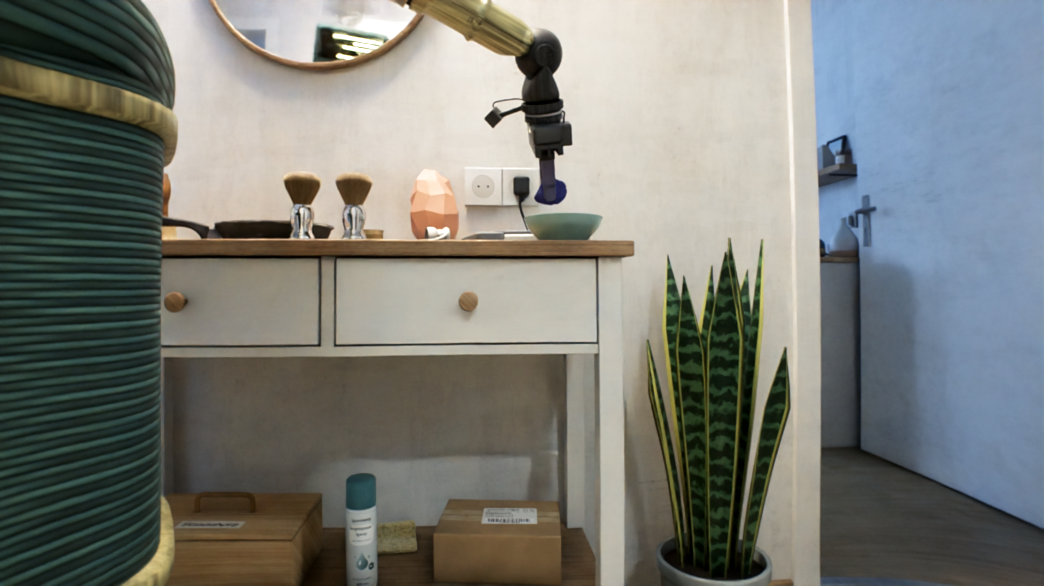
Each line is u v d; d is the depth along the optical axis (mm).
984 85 1886
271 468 1203
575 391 1189
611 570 864
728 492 1031
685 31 1289
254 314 838
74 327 298
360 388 1220
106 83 312
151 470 340
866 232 2419
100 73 309
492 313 862
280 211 1217
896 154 2240
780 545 1275
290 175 864
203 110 1211
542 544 951
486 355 1240
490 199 1240
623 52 1278
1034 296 1732
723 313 1003
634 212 1271
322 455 1211
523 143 1257
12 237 283
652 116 1279
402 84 1242
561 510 1243
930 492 1970
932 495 1944
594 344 876
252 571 897
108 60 314
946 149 2003
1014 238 1779
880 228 2339
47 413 291
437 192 1126
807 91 1289
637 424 1259
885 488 1995
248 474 1199
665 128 1280
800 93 1288
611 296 875
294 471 1206
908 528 1677
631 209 1270
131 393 323
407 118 1241
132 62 330
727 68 1294
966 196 1925
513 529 978
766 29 1303
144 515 333
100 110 305
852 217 2789
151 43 346
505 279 864
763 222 1291
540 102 894
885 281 2310
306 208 874
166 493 1134
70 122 299
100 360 307
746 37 1299
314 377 1214
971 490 1938
